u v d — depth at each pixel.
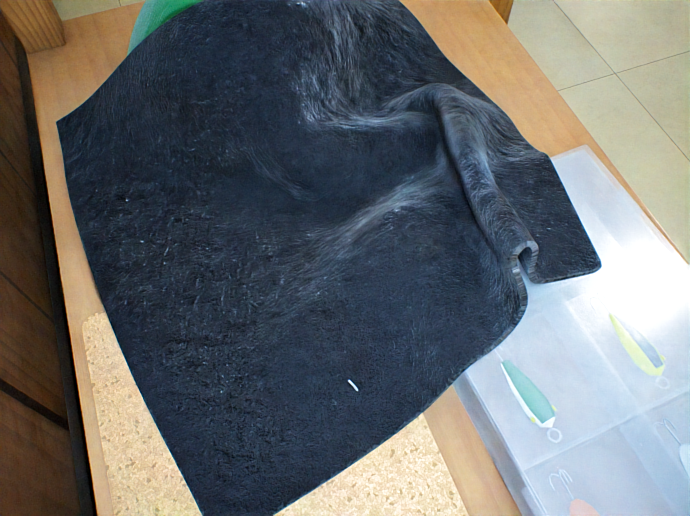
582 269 0.386
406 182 0.460
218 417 0.384
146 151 0.479
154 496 0.365
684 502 0.361
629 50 0.844
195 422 0.382
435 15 0.585
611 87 0.809
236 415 0.384
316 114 0.455
